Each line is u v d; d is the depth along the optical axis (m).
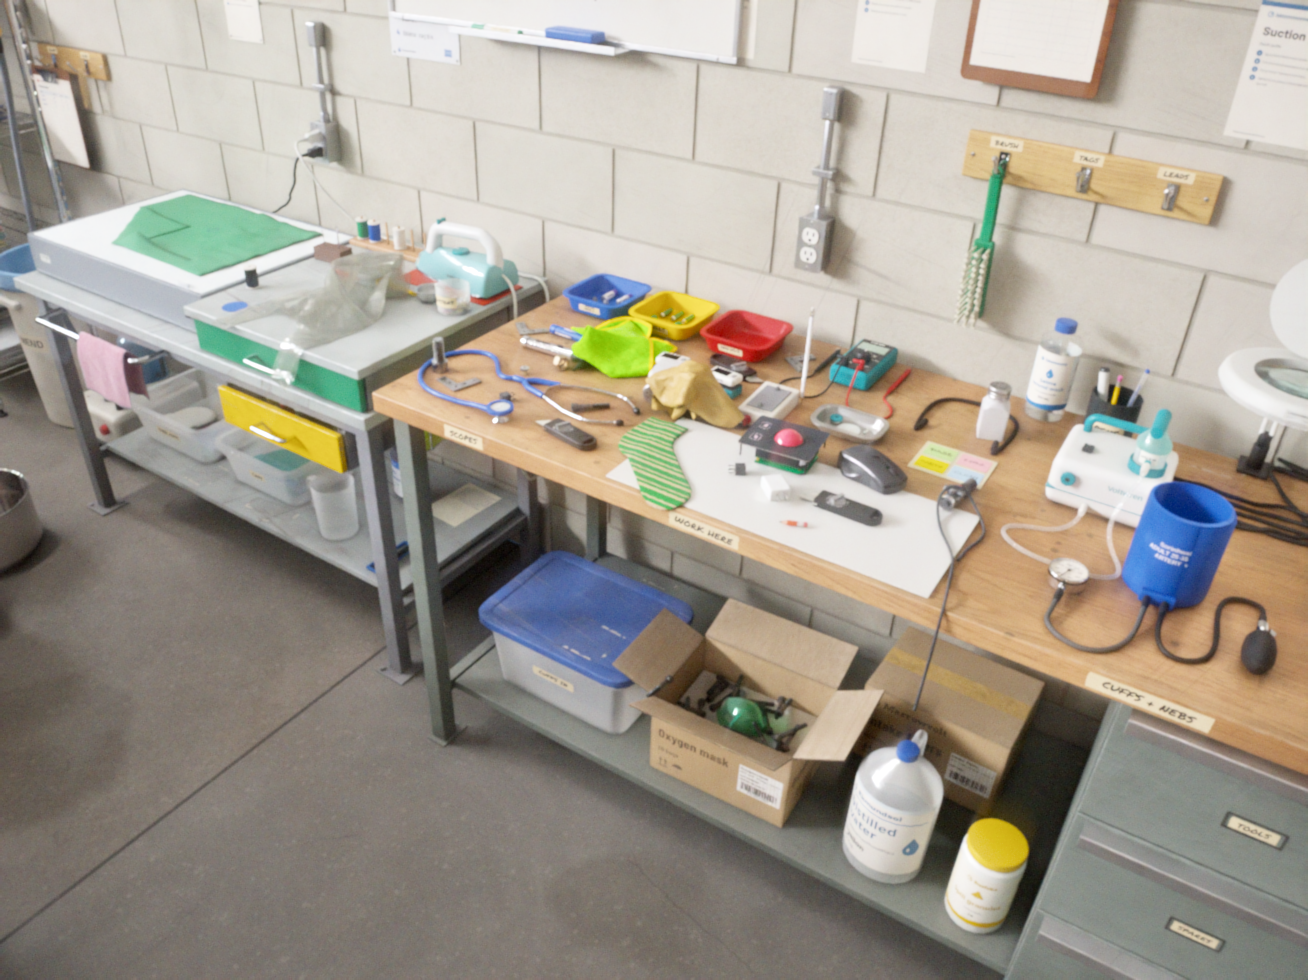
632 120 2.128
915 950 1.911
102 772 2.209
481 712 2.408
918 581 1.410
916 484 1.629
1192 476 1.676
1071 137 1.675
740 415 1.744
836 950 1.908
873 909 1.986
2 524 2.722
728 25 1.907
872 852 1.822
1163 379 1.769
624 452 1.676
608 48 1.993
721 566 2.568
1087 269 1.757
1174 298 1.698
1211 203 1.588
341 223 2.778
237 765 2.243
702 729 1.853
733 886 2.024
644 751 2.111
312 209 2.819
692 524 1.546
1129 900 1.437
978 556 1.469
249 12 2.603
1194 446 1.790
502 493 2.827
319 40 2.487
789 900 1.999
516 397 1.838
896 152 1.852
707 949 1.904
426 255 2.394
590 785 2.232
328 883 1.998
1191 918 1.391
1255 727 1.190
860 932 1.942
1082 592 1.404
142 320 2.443
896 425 1.792
